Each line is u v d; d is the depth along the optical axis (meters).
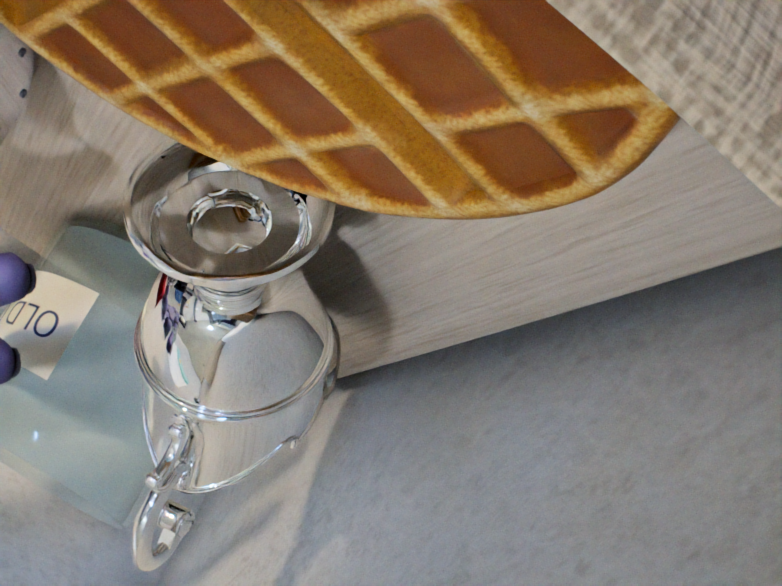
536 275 0.314
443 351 0.432
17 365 0.322
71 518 0.592
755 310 0.261
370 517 0.396
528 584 0.278
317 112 0.213
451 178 0.215
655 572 0.235
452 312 0.365
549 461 0.308
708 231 0.253
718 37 0.057
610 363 0.310
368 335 0.421
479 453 0.350
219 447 0.337
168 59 0.222
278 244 0.299
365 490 0.416
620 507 0.263
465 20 0.165
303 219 0.303
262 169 0.244
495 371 0.378
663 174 0.242
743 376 0.250
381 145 0.209
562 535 0.278
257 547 0.488
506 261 0.315
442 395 0.406
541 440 0.319
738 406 0.245
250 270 0.293
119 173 0.398
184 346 0.314
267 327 0.313
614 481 0.272
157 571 0.606
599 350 0.321
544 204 0.200
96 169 0.405
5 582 0.571
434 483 0.366
